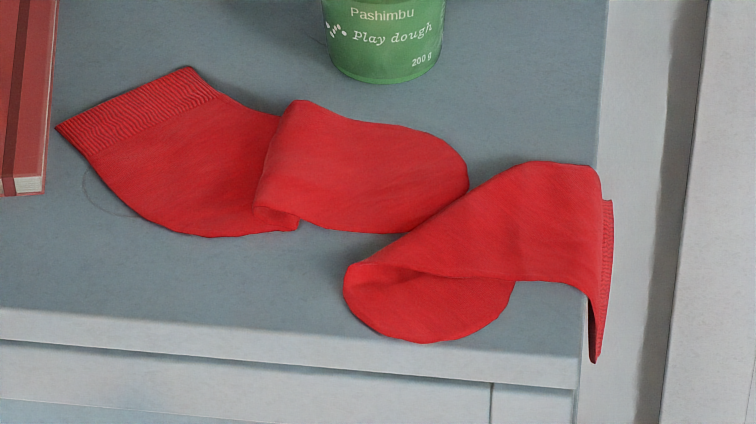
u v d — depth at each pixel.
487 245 0.952
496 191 0.975
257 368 0.939
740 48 1.201
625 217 1.324
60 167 1.011
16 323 0.940
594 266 0.951
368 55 1.041
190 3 1.116
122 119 1.035
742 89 1.221
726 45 1.200
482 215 0.965
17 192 0.995
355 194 0.988
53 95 1.056
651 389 1.431
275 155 0.995
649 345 1.401
